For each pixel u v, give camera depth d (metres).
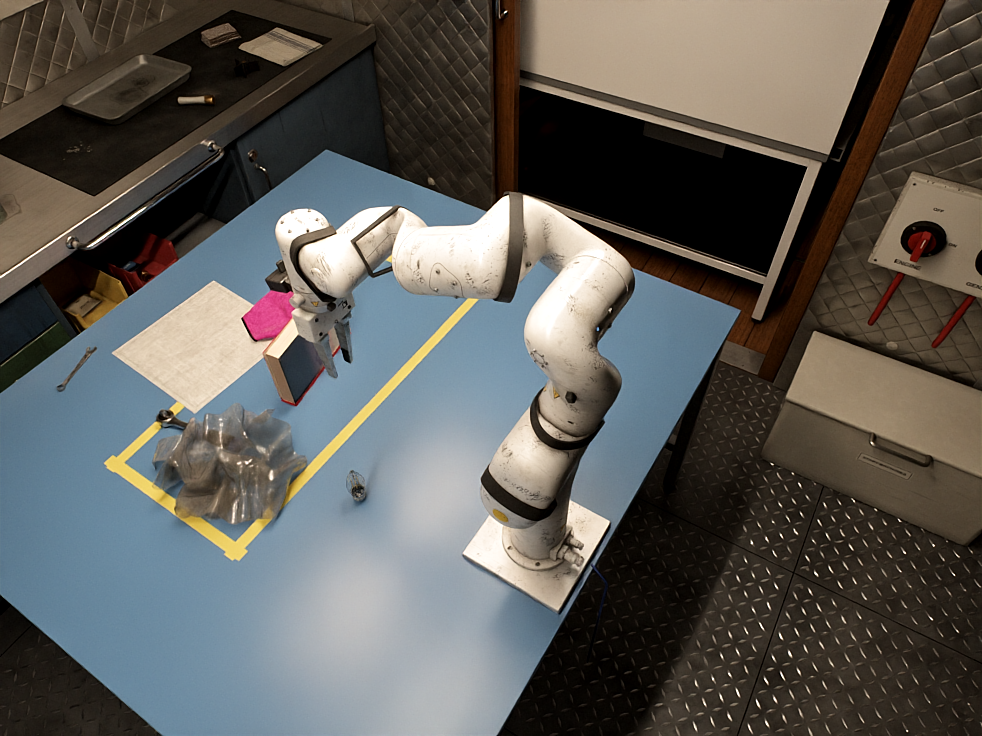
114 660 1.155
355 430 1.434
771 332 2.576
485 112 2.269
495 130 2.365
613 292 0.814
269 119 2.051
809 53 1.883
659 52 2.094
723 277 2.764
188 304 1.672
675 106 2.182
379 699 1.108
